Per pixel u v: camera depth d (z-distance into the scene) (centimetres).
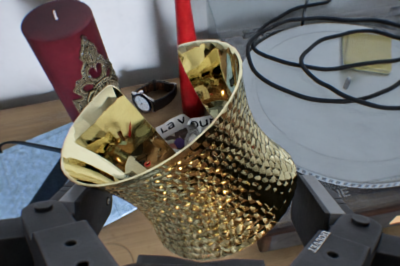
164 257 8.3
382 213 38.0
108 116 13.8
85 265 7.0
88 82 39.4
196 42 12.4
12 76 61.1
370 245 8.9
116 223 47.1
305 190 12.9
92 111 13.5
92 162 12.9
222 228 12.7
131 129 14.4
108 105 13.8
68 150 12.4
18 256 9.5
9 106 66.3
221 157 10.6
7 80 61.5
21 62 59.3
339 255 7.5
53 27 35.5
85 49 36.4
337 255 7.6
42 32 35.0
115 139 14.1
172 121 56.1
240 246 13.2
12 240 9.4
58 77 38.3
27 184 51.1
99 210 12.9
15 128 58.4
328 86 37.6
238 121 10.6
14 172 52.4
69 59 36.4
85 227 8.2
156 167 9.3
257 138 12.3
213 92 13.7
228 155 10.9
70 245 7.6
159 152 15.7
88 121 13.4
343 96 36.6
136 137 14.7
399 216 39.5
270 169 12.9
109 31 58.2
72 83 39.0
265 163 12.6
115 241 45.6
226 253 13.4
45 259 6.9
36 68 60.9
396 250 9.6
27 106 61.4
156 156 15.7
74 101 41.1
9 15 52.4
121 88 63.0
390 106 35.8
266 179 12.7
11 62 58.9
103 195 13.4
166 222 12.8
